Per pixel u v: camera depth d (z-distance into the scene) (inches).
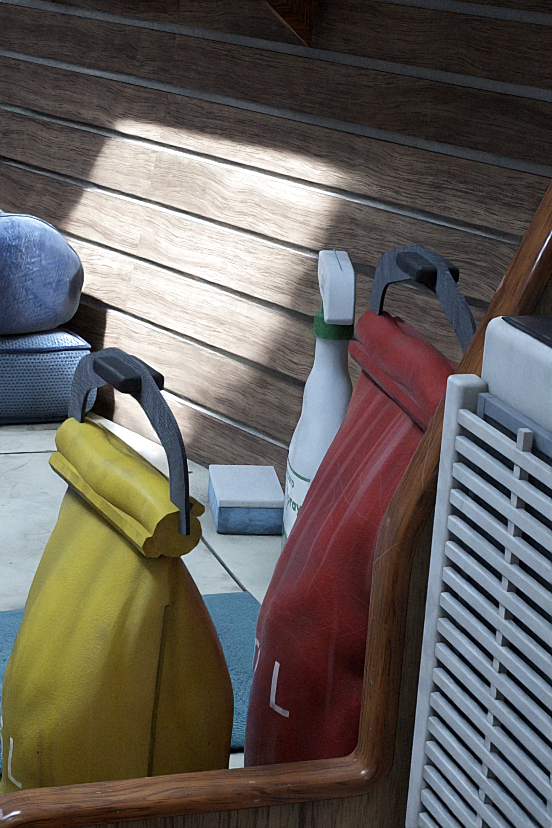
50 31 80.68
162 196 74.88
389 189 64.86
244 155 70.96
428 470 36.80
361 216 65.89
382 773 38.42
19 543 62.21
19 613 55.35
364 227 65.73
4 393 74.04
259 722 43.56
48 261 74.14
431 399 39.52
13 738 40.21
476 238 61.65
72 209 79.66
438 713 35.99
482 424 33.75
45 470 69.75
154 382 38.23
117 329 77.14
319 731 42.27
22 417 74.97
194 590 39.33
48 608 39.81
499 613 33.35
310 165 68.05
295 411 68.23
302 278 68.19
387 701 37.94
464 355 37.20
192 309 73.22
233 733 48.91
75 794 36.78
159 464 71.26
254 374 70.16
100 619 38.58
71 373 74.78
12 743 40.22
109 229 77.62
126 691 38.58
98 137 78.24
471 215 61.86
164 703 39.06
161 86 75.40
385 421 42.23
